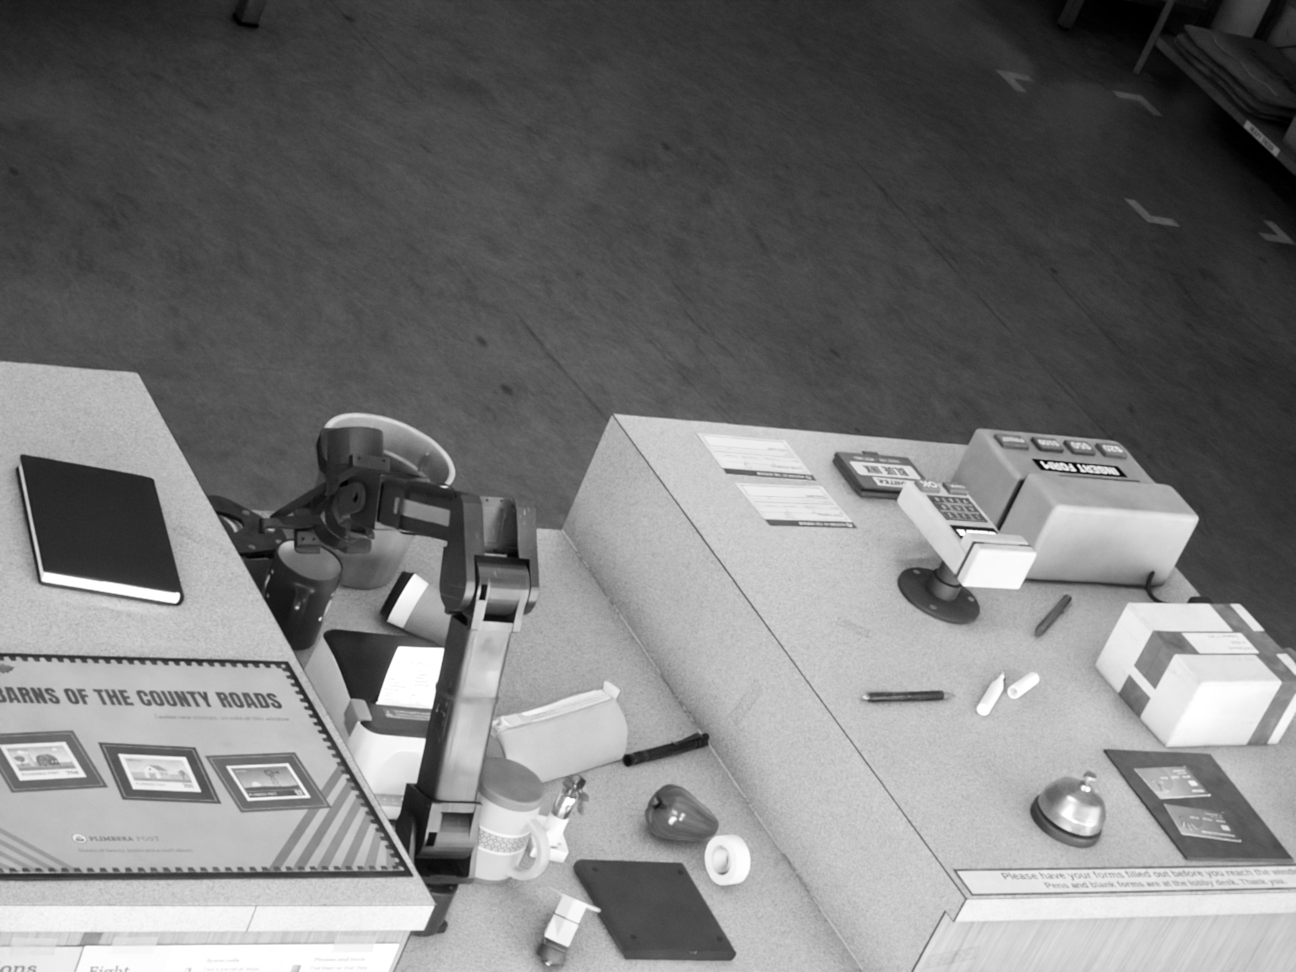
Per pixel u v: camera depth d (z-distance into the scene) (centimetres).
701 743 391.6
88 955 302.4
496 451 633.0
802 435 431.0
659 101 814.5
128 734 319.8
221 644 339.7
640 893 360.1
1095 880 365.0
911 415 716.5
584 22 841.0
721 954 357.2
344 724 350.5
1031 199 854.9
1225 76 947.3
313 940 314.7
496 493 619.3
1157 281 840.0
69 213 649.1
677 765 387.6
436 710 336.9
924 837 359.5
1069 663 405.9
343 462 359.4
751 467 417.7
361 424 396.5
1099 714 397.8
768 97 844.9
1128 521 420.9
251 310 643.6
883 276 774.9
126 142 685.1
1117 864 369.8
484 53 798.5
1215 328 828.1
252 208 681.1
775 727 383.0
